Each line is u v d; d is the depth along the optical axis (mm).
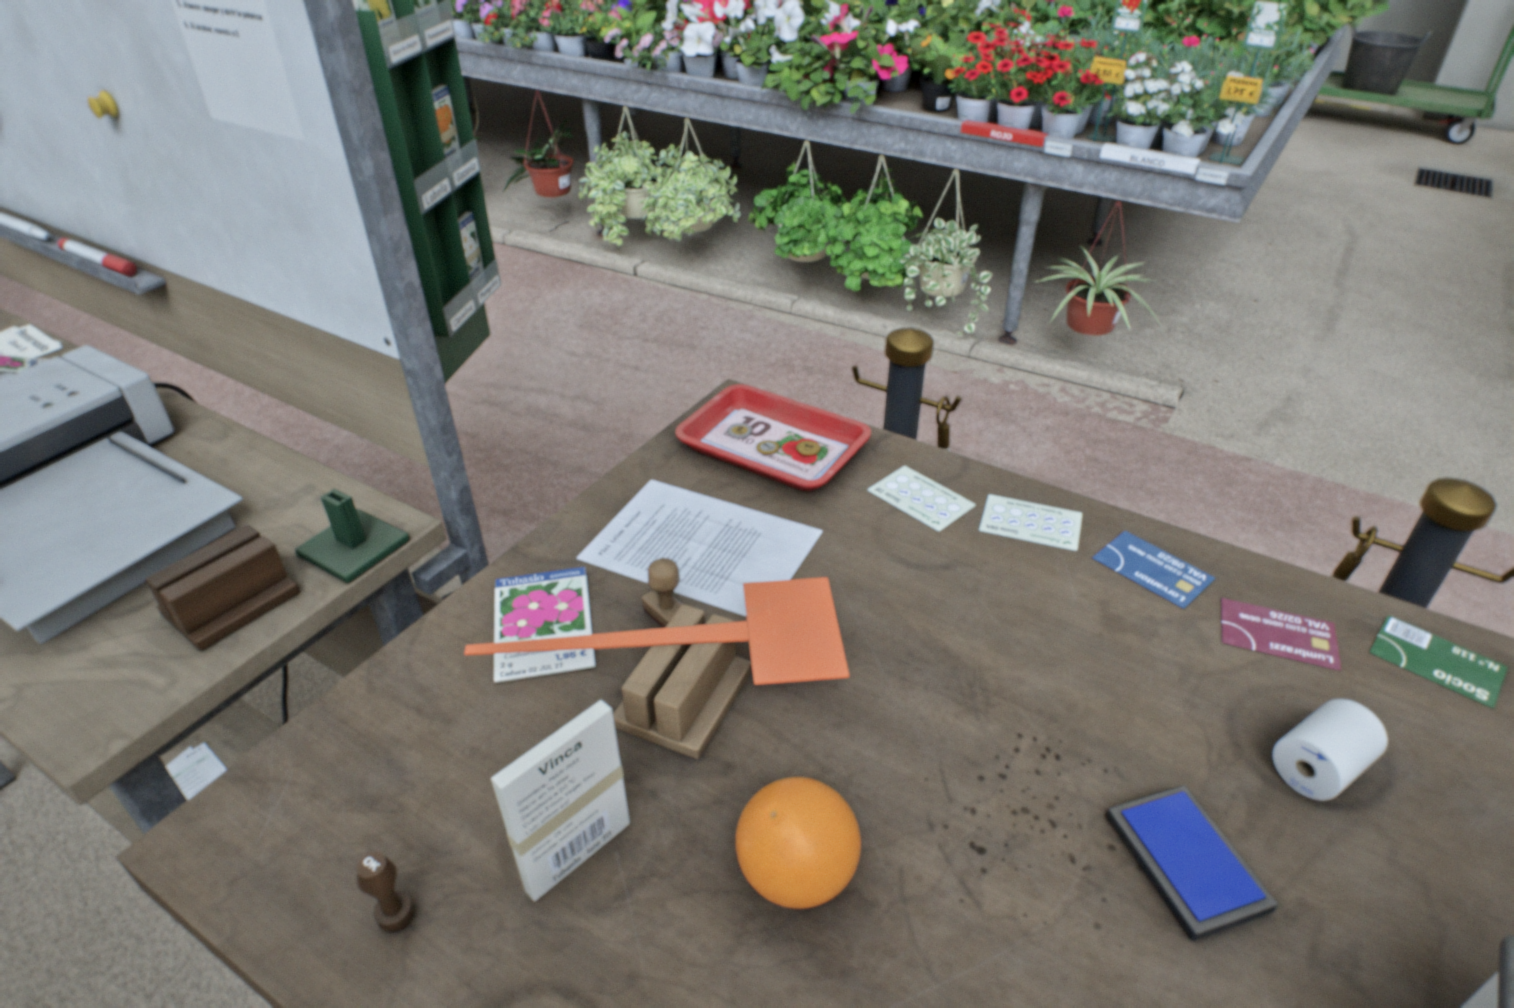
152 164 879
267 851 595
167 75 787
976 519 855
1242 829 605
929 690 698
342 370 894
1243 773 639
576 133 4684
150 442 976
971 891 573
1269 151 2513
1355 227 3716
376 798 626
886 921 559
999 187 4065
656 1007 520
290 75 699
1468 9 4540
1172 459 2477
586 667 714
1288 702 687
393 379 852
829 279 3349
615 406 2690
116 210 968
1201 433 2572
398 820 613
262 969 537
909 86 3042
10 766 1726
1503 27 4505
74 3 805
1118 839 600
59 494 863
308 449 2528
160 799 761
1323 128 4733
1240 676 707
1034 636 740
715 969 537
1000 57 2620
